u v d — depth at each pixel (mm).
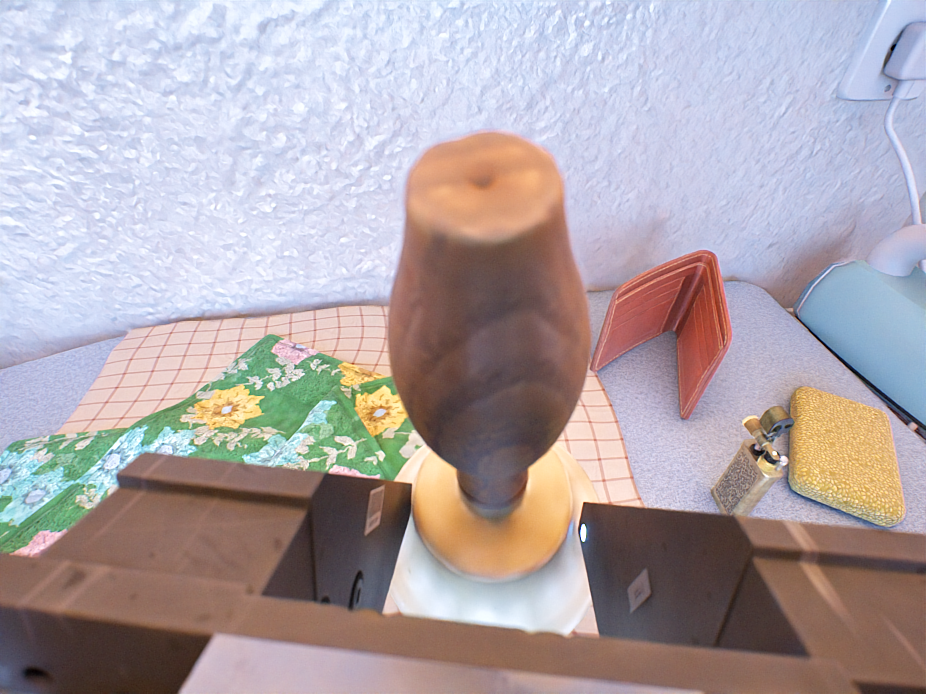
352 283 467
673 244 496
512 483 93
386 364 399
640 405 373
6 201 367
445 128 383
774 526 58
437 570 132
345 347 416
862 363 415
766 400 380
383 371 392
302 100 354
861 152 457
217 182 383
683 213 472
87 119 339
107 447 324
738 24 364
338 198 408
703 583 65
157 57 322
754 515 304
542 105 383
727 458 337
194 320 467
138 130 349
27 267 405
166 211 392
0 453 327
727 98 402
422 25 334
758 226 497
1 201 366
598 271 505
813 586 52
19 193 364
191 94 340
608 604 108
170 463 60
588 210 454
